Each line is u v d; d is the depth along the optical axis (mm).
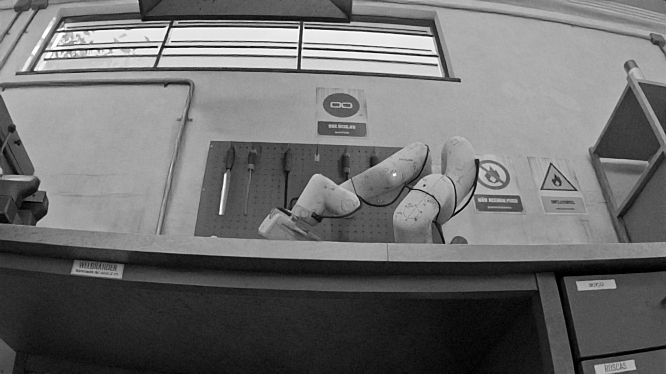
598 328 863
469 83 2294
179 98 2108
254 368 1305
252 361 1263
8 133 1466
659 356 826
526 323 1044
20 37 2337
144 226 1716
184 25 2481
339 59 2442
